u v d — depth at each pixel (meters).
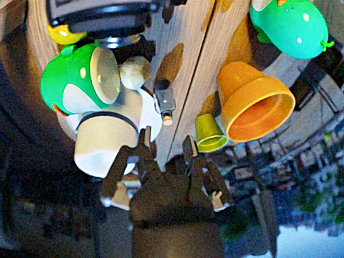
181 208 0.108
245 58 0.230
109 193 0.093
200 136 0.341
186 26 0.173
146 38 0.182
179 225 0.075
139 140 0.153
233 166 1.664
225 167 1.619
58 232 2.200
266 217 1.745
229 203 0.127
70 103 0.144
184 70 0.247
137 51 0.199
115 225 2.769
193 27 0.175
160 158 0.608
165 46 0.200
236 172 1.707
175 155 0.602
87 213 2.726
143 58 0.194
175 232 0.071
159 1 0.052
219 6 0.143
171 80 0.264
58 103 0.138
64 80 0.124
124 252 2.427
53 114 0.272
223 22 0.167
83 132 0.251
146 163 0.122
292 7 0.067
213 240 0.072
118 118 0.271
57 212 2.489
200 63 0.237
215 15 0.157
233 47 0.209
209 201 0.123
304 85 1.130
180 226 0.074
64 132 0.342
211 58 0.229
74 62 0.118
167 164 0.683
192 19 0.163
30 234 1.799
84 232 2.467
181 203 0.111
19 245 1.321
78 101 0.142
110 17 0.057
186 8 0.147
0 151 1.022
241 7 0.141
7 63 0.110
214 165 0.160
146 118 0.353
